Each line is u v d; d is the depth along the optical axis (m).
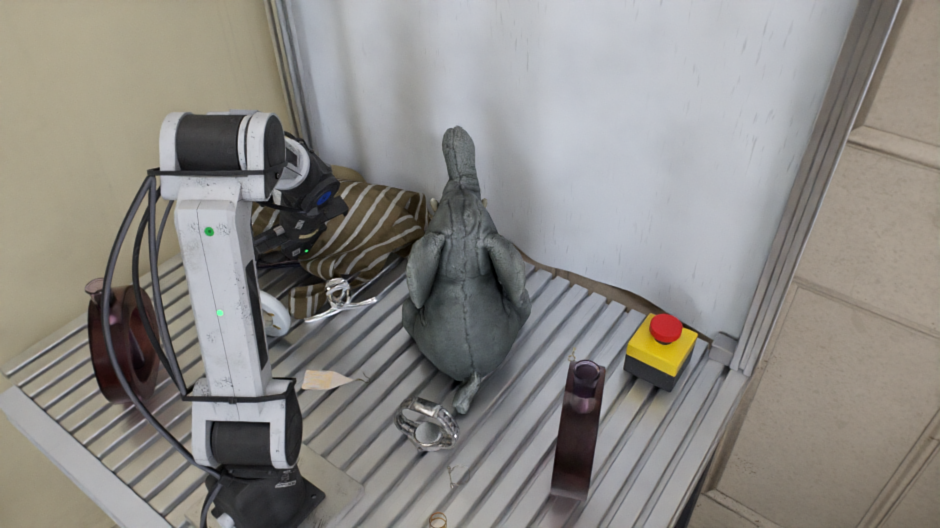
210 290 0.597
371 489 0.792
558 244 1.044
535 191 1.007
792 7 0.667
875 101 0.746
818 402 1.013
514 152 1.007
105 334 0.612
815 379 0.994
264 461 0.664
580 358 0.935
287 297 1.037
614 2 0.786
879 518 1.047
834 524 1.126
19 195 1.002
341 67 1.147
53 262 1.084
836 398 0.989
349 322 0.998
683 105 0.809
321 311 1.013
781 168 0.760
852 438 1.009
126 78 1.062
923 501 0.975
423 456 0.826
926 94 0.713
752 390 1.077
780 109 0.727
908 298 0.829
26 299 1.072
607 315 0.995
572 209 0.994
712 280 0.905
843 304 0.899
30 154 0.992
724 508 1.260
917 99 0.720
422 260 0.807
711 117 0.788
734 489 1.233
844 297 0.884
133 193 1.149
